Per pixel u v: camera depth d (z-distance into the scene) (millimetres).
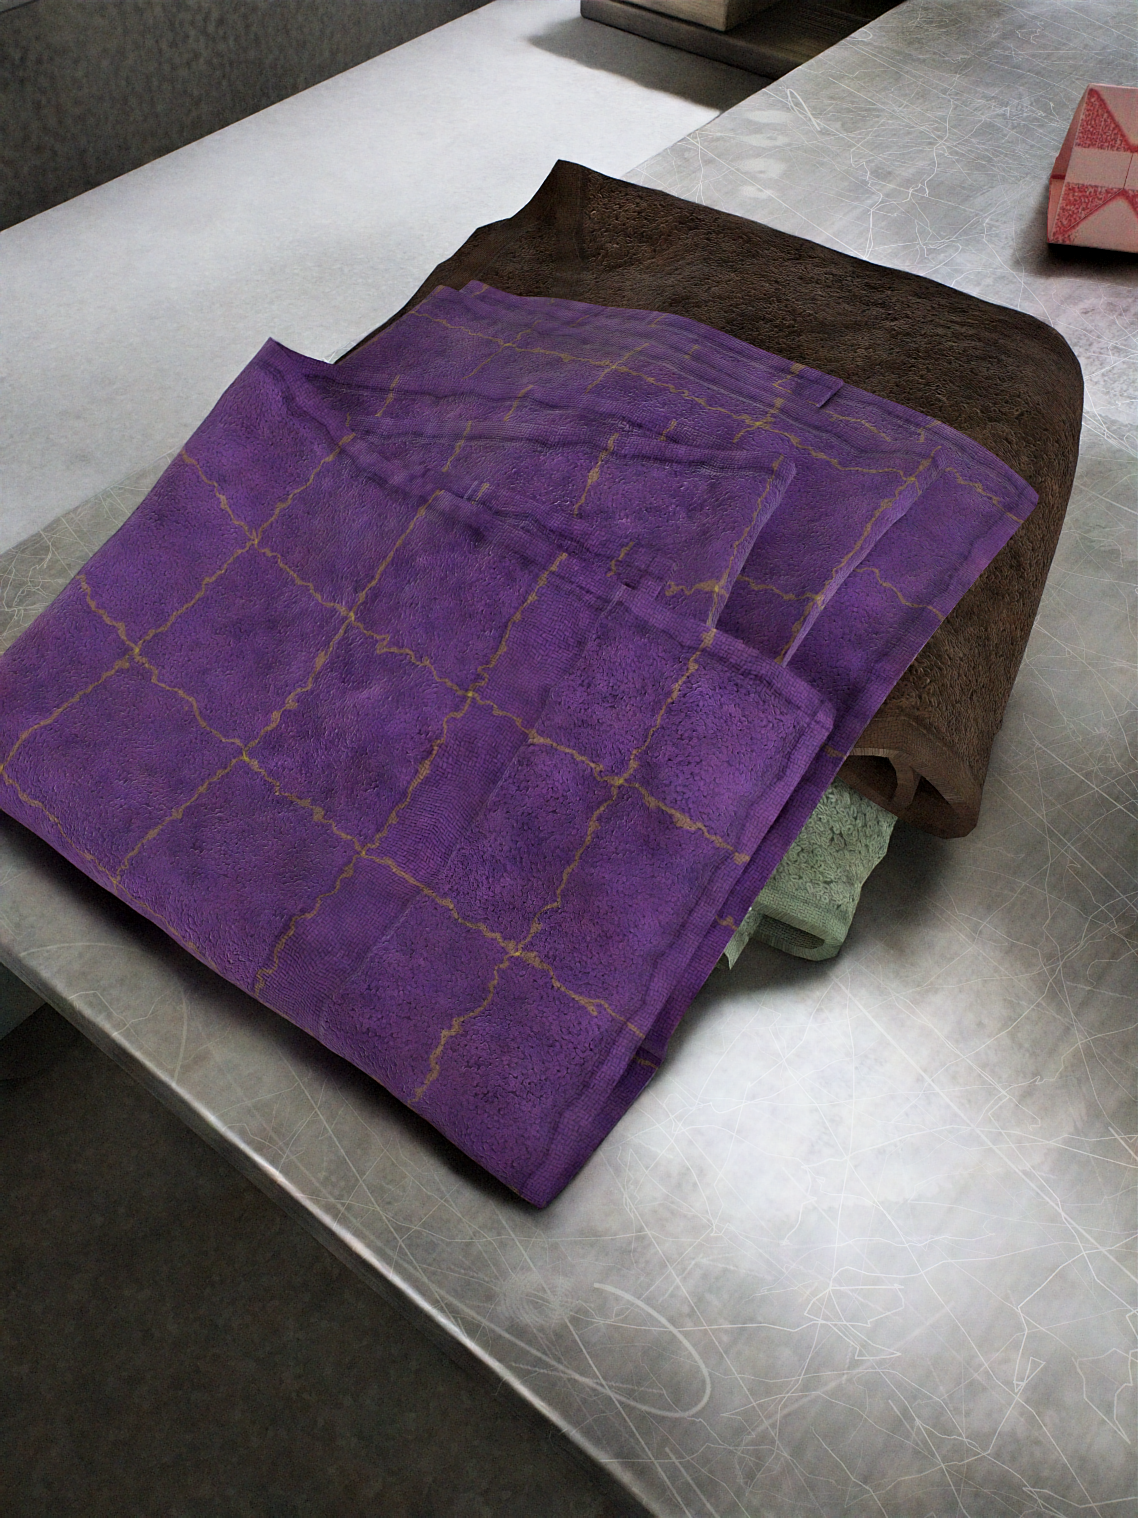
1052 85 651
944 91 647
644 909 305
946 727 324
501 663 330
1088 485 455
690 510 334
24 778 341
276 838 330
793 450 351
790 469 335
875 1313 280
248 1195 482
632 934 305
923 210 574
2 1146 493
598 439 350
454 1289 282
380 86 1058
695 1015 324
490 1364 273
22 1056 500
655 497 338
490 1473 424
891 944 337
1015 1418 267
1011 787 370
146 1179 485
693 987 307
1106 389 491
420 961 308
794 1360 273
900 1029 322
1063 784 371
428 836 325
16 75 869
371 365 413
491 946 311
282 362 386
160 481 383
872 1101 310
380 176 965
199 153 985
